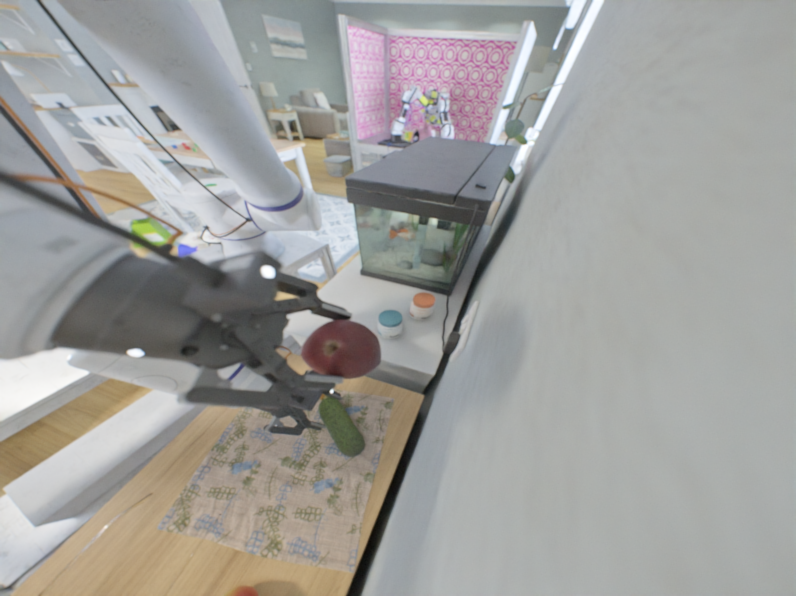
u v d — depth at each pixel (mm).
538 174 451
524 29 1406
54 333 106
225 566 333
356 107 2094
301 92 4563
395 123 2063
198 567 331
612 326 81
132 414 884
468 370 289
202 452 427
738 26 85
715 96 81
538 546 71
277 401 163
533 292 178
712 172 68
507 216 747
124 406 1112
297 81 4814
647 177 99
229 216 677
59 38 2380
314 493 394
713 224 61
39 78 2758
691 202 71
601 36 431
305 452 434
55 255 98
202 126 385
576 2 1191
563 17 4151
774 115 58
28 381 504
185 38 288
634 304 75
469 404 216
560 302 127
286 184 585
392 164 570
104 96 2766
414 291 737
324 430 462
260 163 489
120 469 793
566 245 154
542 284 166
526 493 87
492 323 272
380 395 517
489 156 671
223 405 146
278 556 342
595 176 157
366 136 2400
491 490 112
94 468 765
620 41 260
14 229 94
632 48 203
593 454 66
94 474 755
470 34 1894
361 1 4699
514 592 72
